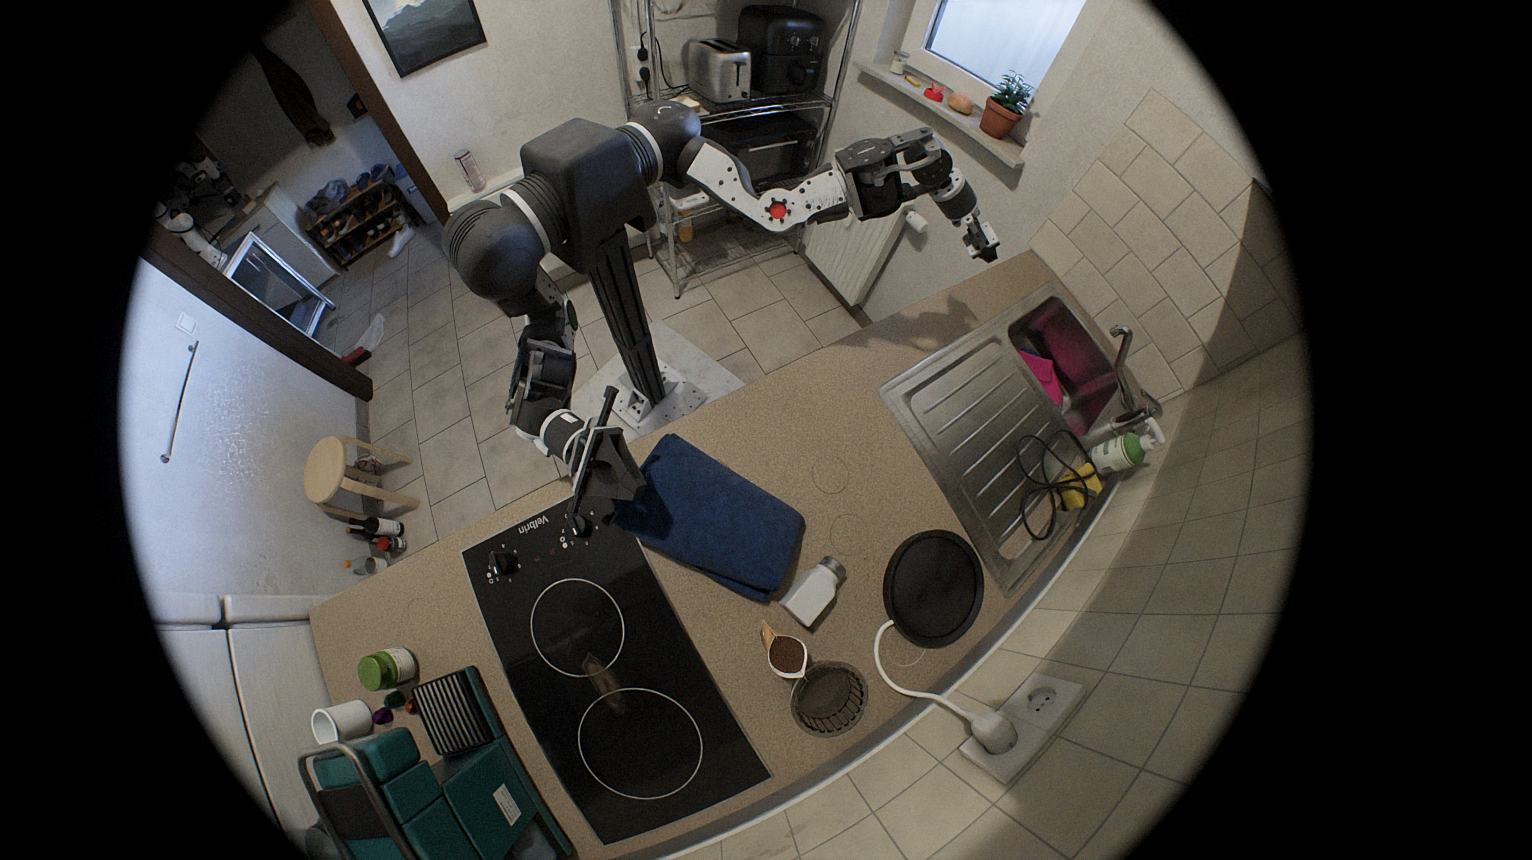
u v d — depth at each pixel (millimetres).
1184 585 212
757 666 435
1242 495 204
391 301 1814
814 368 608
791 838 271
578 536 479
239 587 522
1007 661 362
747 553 435
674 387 1062
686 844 313
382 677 325
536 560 475
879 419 575
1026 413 592
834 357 618
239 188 1066
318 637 389
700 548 444
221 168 882
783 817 313
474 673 396
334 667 374
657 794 354
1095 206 561
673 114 403
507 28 674
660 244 1779
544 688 406
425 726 335
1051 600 404
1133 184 448
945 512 517
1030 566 475
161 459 378
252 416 772
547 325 520
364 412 1491
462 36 620
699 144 419
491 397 1565
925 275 1228
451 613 439
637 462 541
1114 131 423
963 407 592
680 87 1138
